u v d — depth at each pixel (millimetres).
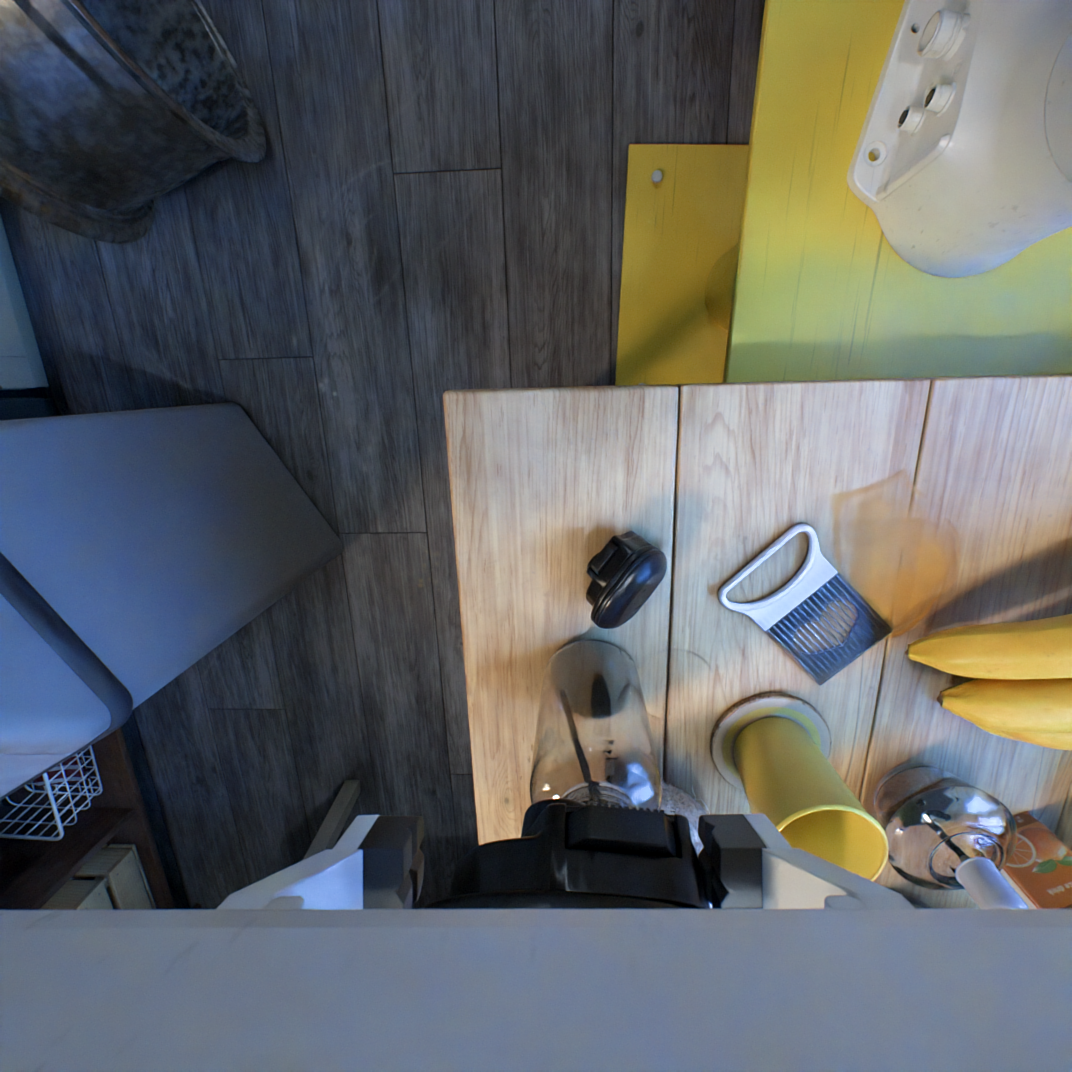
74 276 1053
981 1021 60
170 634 699
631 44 901
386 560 1195
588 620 405
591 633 408
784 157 424
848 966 67
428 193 981
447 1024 60
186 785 1407
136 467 787
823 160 423
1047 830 414
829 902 91
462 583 401
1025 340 453
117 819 1236
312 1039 58
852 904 90
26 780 588
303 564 1014
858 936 72
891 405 350
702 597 395
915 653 368
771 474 366
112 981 66
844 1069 54
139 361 1095
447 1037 58
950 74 358
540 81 922
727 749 423
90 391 1118
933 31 365
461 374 1071
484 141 952
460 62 920
